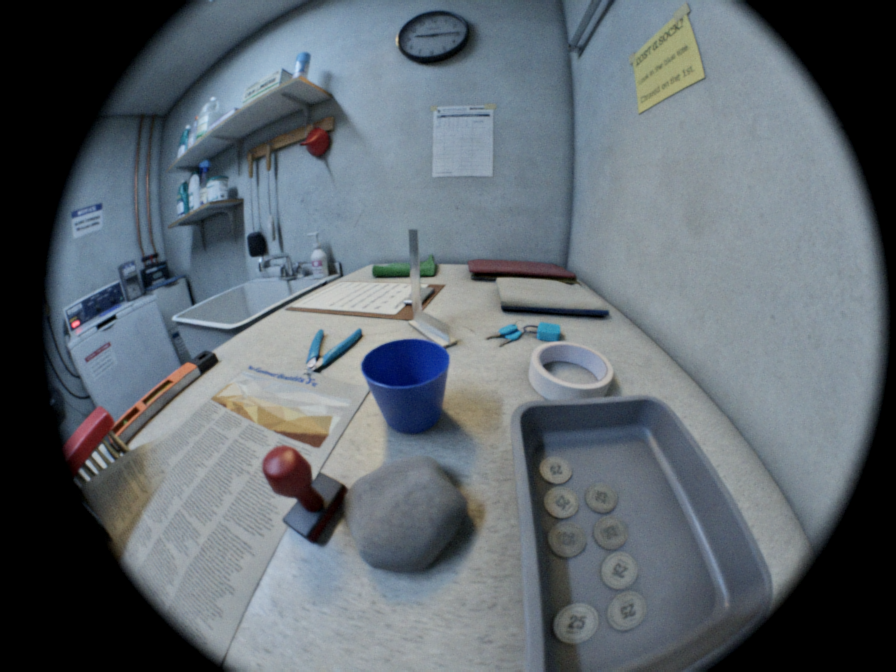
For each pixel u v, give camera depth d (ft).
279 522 0.316
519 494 0.359
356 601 0.215
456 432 0.635
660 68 0.599
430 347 0.710
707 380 0.698
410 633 0.176
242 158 2.428
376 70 1.954
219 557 0.173
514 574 0.287
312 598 0.194
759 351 0.441
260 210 2.807
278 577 0.205
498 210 2.654
